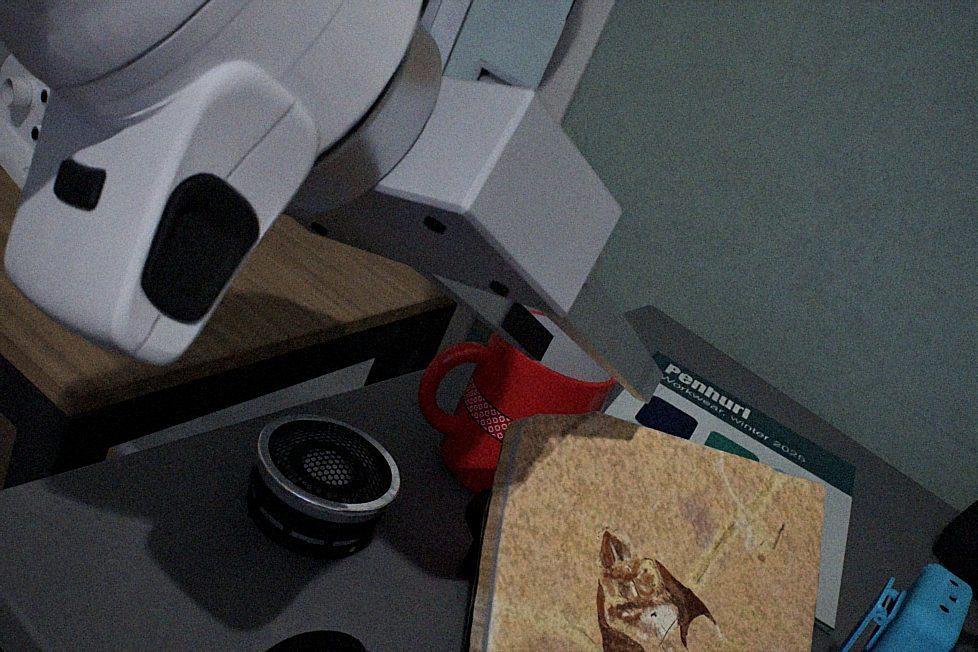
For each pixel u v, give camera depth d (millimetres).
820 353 967
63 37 198
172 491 484
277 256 799
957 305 893
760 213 982
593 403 571
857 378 950
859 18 908
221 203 216
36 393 559
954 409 905
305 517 472
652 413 779
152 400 607
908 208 905
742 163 986
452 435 597
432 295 858
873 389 943
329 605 462
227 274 224
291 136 220
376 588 485
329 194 255
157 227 209
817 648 598
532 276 262
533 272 262
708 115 999
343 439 496
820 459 837
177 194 209
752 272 994
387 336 828
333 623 453
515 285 272
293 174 225
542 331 412
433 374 572
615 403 767
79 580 413
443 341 1207
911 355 920
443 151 250
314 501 464
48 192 236
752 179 982
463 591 510
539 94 1092
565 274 272
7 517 426
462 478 592
